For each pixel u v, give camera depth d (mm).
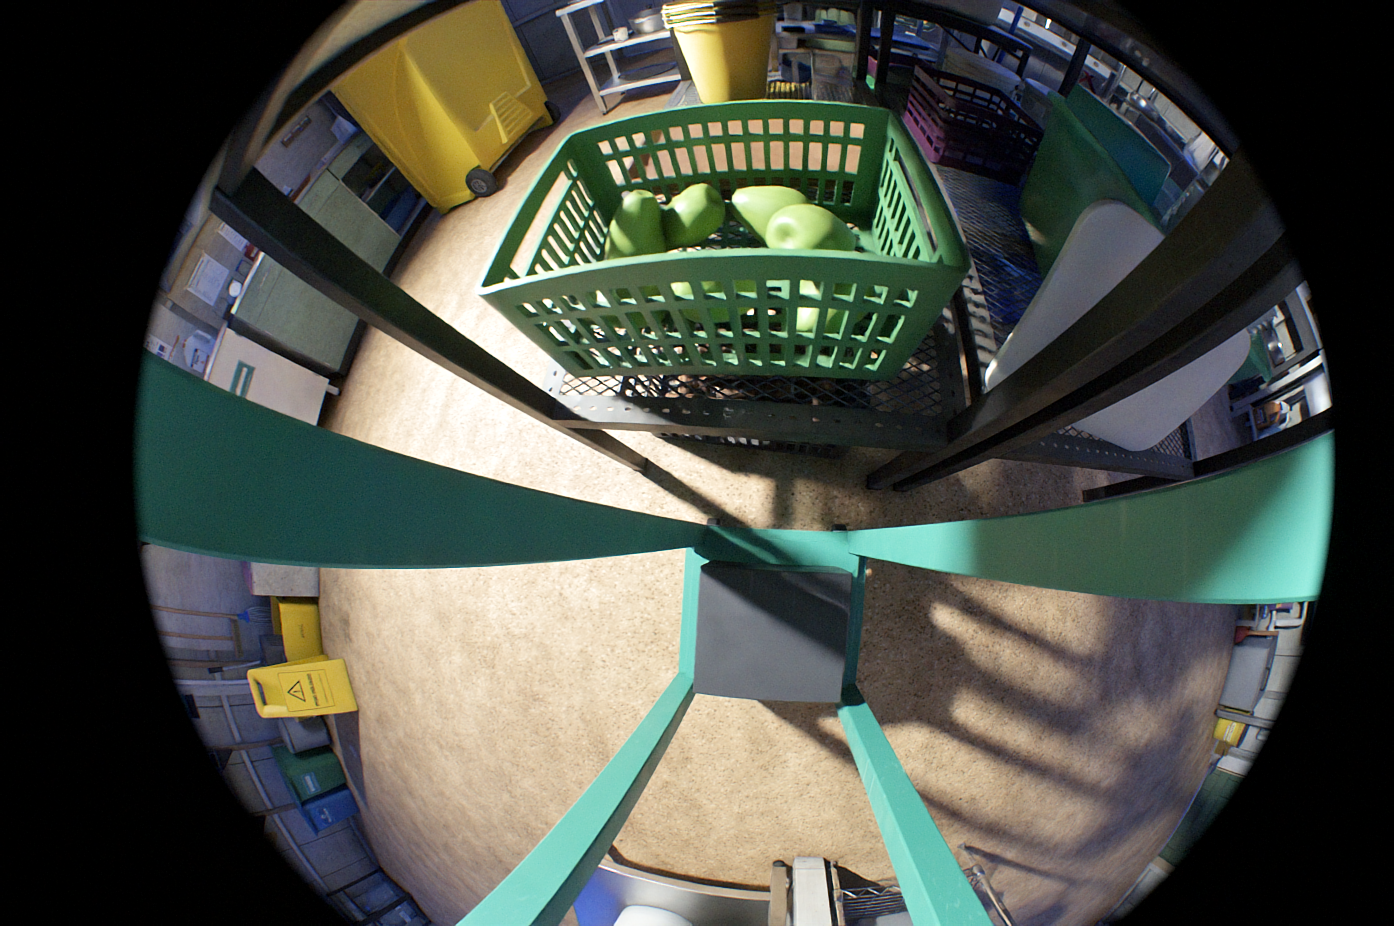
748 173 402
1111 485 556
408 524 76
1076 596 614
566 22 659
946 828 505
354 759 669
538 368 924
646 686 707
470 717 716
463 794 643
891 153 308
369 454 63
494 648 760
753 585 432
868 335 309
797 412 402
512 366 941
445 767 672
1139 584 57
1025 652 610
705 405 416
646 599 752
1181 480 325
